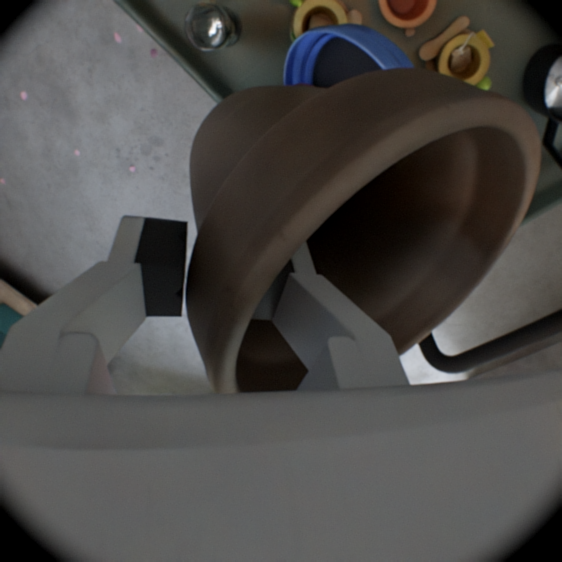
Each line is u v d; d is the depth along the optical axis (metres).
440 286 0.131
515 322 1.578
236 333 0.060
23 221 1.541
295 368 0.125
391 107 0.051
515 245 1.306
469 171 0.100
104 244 1.573
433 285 0.133
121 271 0.058
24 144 1.270
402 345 0.134
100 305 0.053
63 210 1.470
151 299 0.069
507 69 0.318
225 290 0.057
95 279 0.055
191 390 2.363
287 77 0.326
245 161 0.060
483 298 1.505
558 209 1.177
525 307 1.508
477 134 0.081
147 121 1.169
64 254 1.650
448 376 1.913
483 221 0.110
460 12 0.292
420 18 0.275
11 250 1.684
